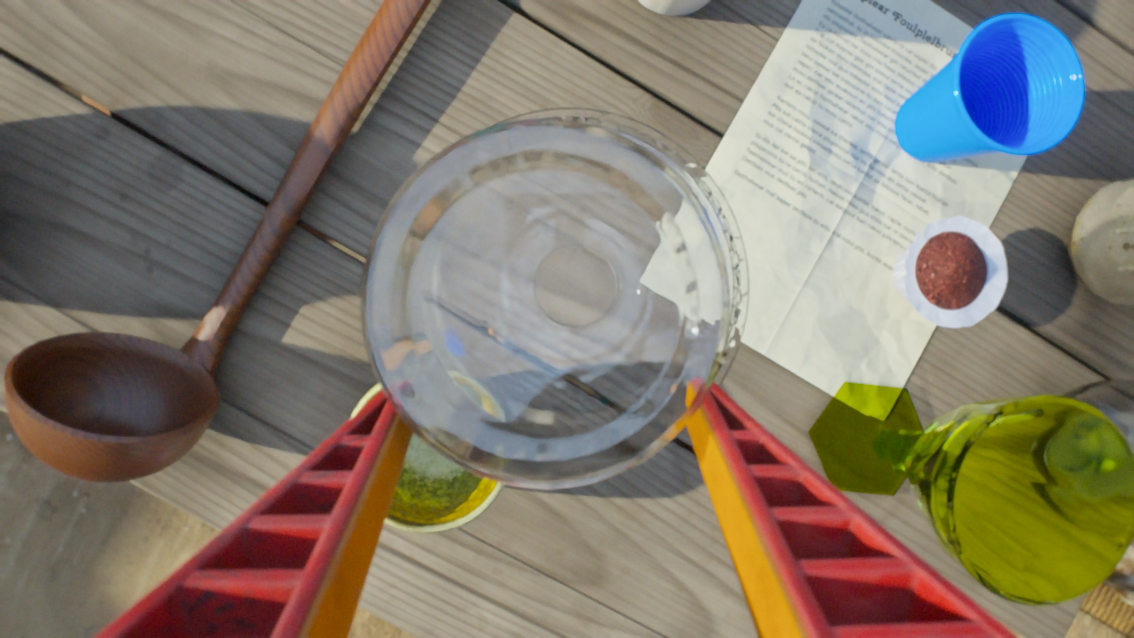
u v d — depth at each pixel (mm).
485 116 427
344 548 98
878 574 93
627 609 433
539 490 429
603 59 435
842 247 444
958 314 414
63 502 971
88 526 974
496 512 427
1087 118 460
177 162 411
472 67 426
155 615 86
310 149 397
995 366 455
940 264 407
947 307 414
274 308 416
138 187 409
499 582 427
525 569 428
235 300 398
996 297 414
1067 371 459
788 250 441
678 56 436
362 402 355
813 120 443
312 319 417
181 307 411
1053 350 458
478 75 426
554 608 430
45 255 404
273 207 398
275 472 416
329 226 419
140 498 980
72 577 972
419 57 423
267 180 416
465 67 426
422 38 423
